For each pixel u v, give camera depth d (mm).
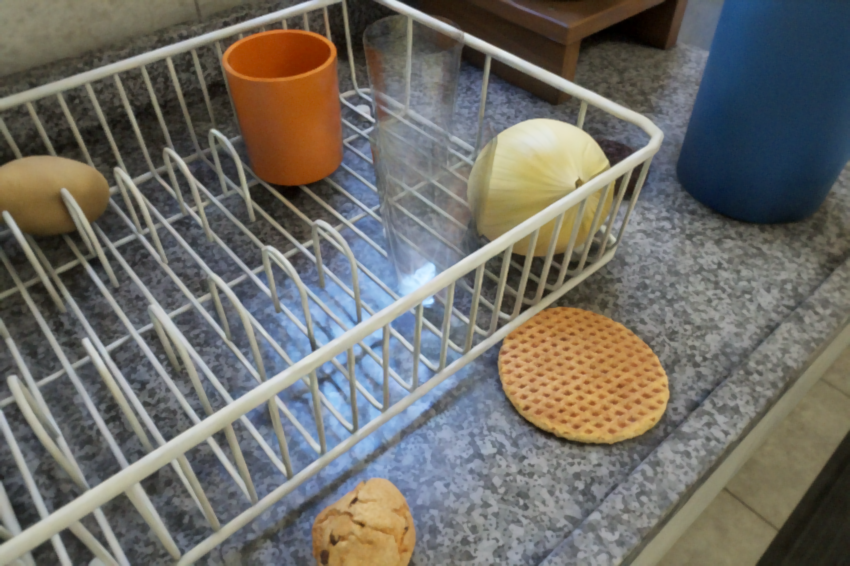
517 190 379
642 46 691
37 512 323
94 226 459
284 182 483
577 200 338
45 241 471
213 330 408
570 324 398
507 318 391
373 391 374
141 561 305
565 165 373
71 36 533
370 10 684
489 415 361
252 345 338
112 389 294
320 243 467
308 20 641
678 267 446
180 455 238
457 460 342
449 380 379
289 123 447
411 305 285
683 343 397
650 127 385
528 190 376
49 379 367
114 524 318
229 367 387
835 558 1138
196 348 398
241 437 353
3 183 385
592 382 366
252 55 477
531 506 323
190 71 588
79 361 376
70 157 549
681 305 420
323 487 331
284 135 453
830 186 466
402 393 373
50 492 331
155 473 338
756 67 410
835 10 365
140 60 456
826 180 453
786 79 401
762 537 1173
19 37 509
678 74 645
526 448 346
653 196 503
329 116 463
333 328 409
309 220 461
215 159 461
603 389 362
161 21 574
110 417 363
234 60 462
